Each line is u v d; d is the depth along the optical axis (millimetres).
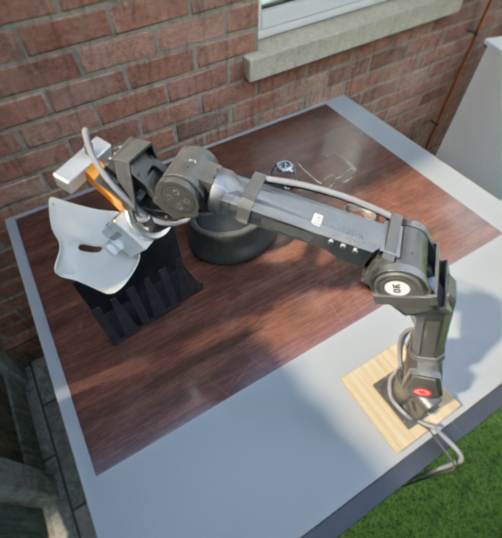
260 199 430
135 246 561
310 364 787
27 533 1169
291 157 1196
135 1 956
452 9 1528
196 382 768
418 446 688
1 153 1039
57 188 1201
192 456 688
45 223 1049
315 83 1467
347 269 928
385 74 1649
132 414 733
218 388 759
